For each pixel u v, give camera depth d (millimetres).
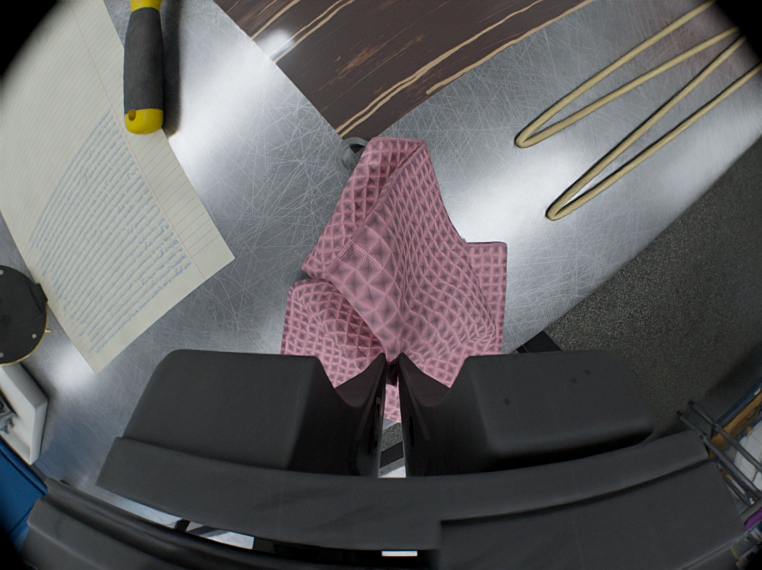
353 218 181
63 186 183
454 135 181
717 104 147
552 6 136
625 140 170
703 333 1239
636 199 190
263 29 149
